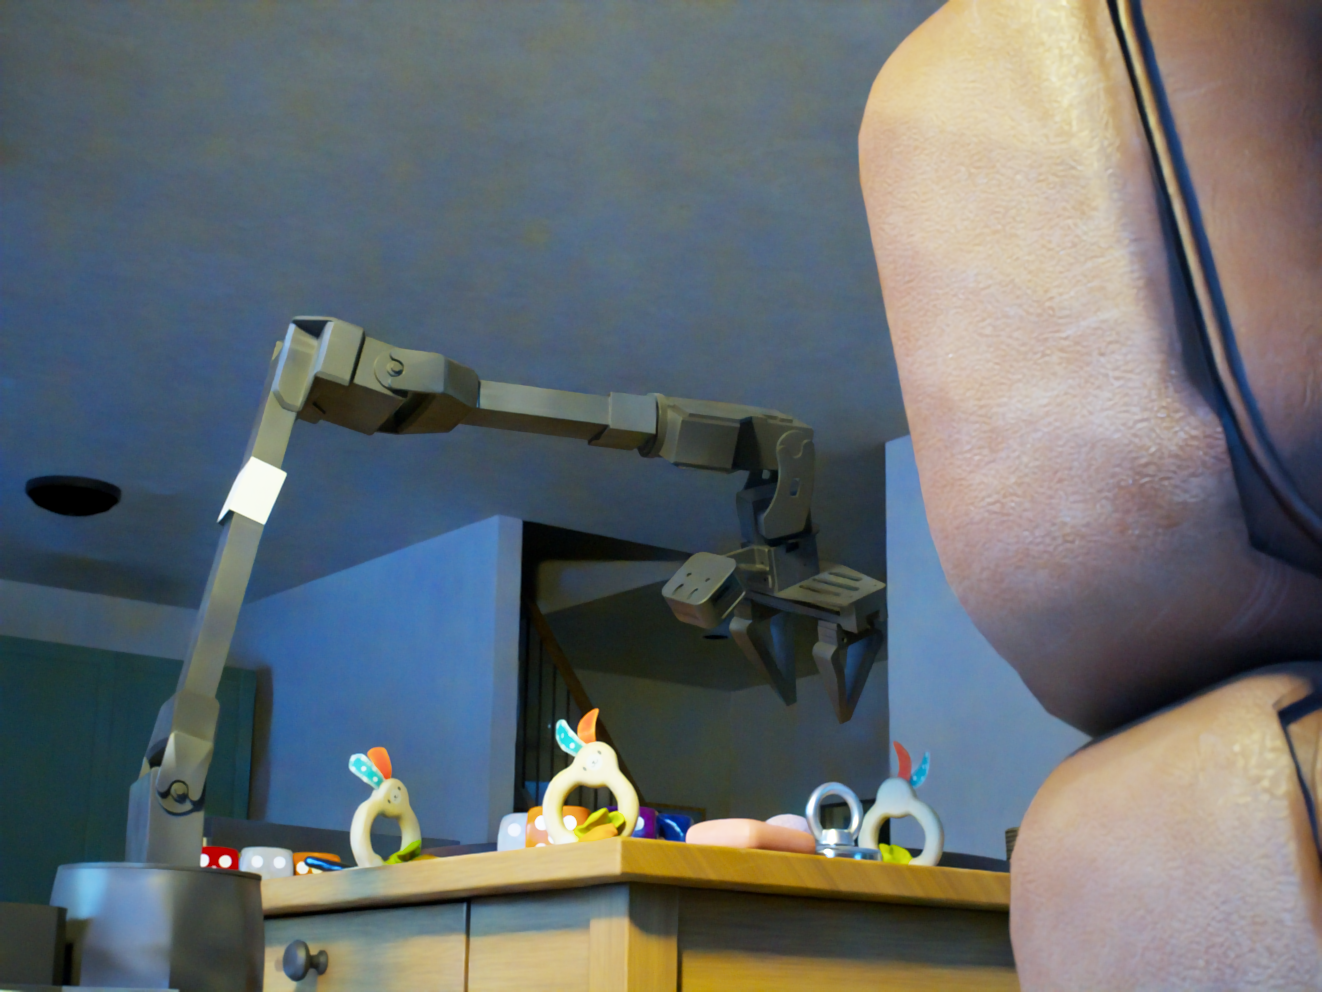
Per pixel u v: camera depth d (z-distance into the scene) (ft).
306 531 24.666
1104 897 2.010
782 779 33.255
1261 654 2.080
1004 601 2.186
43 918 3.802
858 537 24.430
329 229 15.647
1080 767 2.144
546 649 31.431
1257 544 2.045
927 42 2.429
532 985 4.813
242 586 4.268
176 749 4.041
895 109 2.425
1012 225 2.226
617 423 4.661
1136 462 2.043
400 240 15.833
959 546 2.226
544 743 32.177
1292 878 1.865
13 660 25.466
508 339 17.964
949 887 4.991
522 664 32.288
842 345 17.945
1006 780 18.609
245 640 28.590
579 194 14.930
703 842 4.894
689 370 18.673
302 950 5.539
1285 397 2.042
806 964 4.834
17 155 14.434
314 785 26.247
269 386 4.425
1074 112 2.189
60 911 3.839
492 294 16.916
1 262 16.412
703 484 22.330
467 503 23.281
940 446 2.264
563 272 16.414
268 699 27.710
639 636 30.336
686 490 22.576
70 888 3.980
